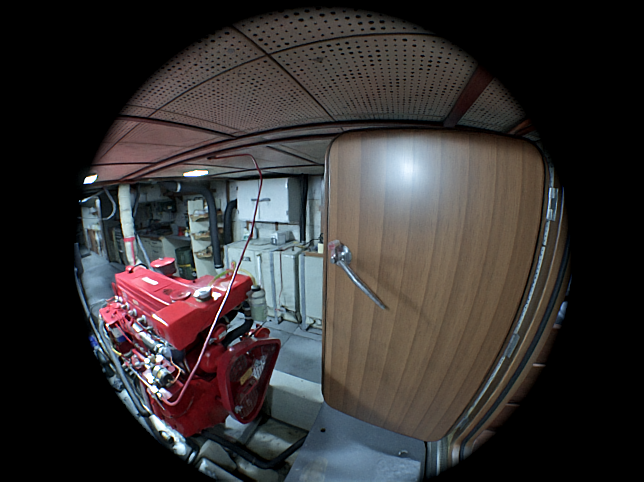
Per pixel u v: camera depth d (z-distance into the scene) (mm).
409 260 473
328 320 644
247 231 2489
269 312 2446
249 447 989
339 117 497
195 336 608
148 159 731
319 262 1922
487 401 435
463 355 444
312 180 2268
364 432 806
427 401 527
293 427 1187
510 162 302
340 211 534
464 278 413
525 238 320
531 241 313
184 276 2940
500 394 411
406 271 483
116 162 615
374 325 564
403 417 588
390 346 553
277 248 2170
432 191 409
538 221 297
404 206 449
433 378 502
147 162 786
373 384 618
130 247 1260
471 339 427
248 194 2241
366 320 573
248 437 1054
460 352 448
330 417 902
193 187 1888
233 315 910
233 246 2248
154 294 755
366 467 620
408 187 433
